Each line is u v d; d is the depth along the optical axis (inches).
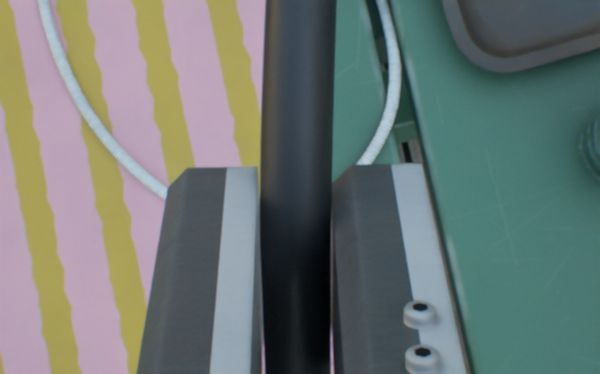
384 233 4.85
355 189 5.16
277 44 5.07
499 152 22.79
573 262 22.51
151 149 23.16
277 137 5.04
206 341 4.24
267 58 5.11
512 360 22.41
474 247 22.65
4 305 23.05
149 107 23.24
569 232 22.57
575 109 22.78
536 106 22.83
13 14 23.56
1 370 22.94
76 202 23.13
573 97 22.80
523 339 22.44
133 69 23.33
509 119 22.84
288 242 5.09
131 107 23.26
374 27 24.56
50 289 23.03
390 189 5.16
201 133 23.14
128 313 22.90
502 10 22.98
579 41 22.18
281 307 5.26
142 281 22.94
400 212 4.99
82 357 22.87
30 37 23.50
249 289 4.51
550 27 22.89
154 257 22.97
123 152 23.00
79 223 23.10
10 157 23.30
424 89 22.99
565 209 22.61
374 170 5.31
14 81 23.44
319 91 5.05
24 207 23.19
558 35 22.82
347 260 4.76
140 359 4.28
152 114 23.23
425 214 4.97
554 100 22.82
